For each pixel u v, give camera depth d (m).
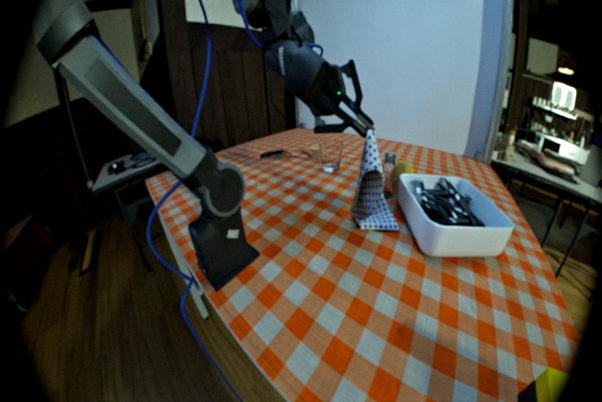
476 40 0.574
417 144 0.924
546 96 1.791
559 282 0.795
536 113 2.022
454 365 0.149
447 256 0.267
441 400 0.127
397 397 0.140
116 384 0.613
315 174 0.614
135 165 1.152
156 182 0.635
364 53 0.945
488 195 0.447
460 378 0.136
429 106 0.821
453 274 0.250
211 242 0.245
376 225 0.352
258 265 0.298
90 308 0.926
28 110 0.904
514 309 0.173
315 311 0.229
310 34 0.312
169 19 0.719
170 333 0.920
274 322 0.218
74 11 0.069
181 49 0.816
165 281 1.240
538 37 3.014
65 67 0.081
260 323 0.217
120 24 1.537
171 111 0.952
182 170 0.187
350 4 0.885
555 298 0.153
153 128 0.159
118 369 0.677
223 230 0.255
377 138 1.052
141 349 0.805
